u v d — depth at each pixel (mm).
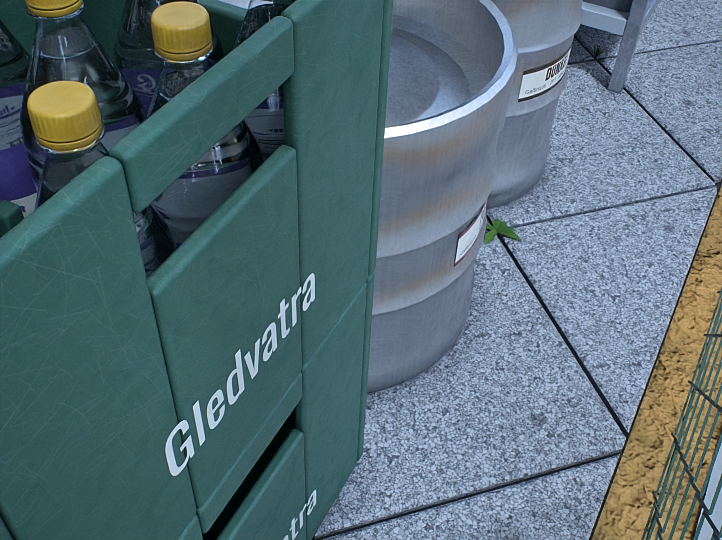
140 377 425
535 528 905
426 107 868
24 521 377
